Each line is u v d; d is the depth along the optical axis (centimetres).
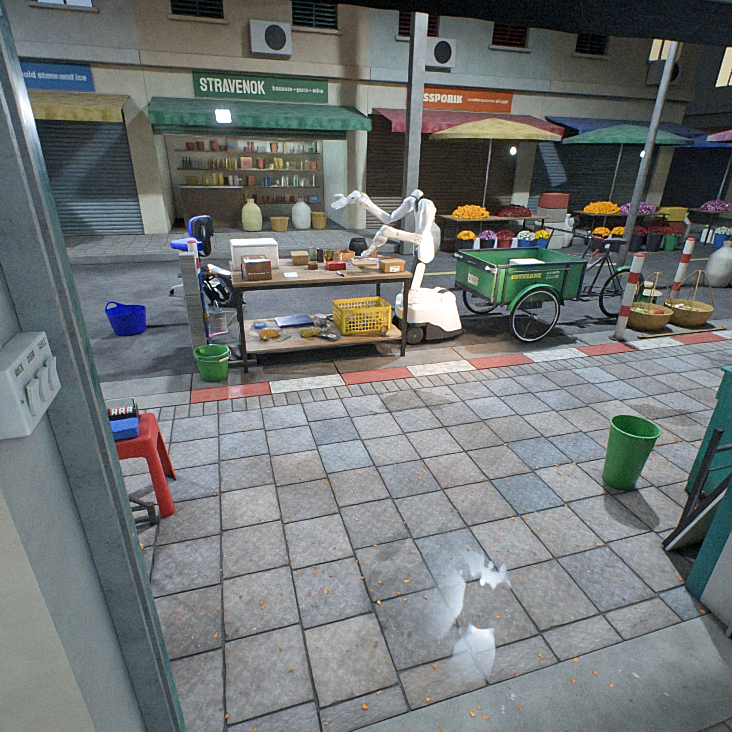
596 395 368.4
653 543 226.9
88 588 75.6
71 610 67.9
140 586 89.8
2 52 53.4
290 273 391.3
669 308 528.6
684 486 267.2
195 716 153.7
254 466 276.7
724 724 154.3
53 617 61.8
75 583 70.5
